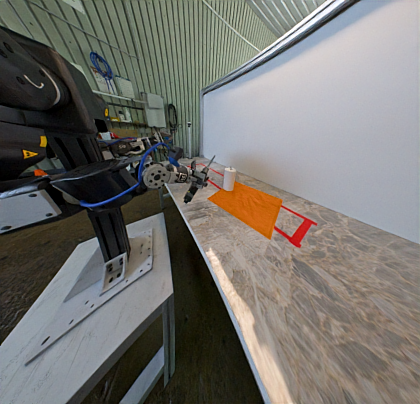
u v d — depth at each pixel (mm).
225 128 1100
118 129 2226
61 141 319
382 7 474
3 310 841
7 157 195
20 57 196
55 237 1187
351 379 242
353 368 249
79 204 213
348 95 510
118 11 1954
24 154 206
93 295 456
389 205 494
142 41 2134
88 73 1909
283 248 388
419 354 281
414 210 471
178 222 1271
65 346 398
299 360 240
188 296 766
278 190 739
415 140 446
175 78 2545
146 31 2140
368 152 496
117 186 215
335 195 574
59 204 198
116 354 388
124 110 2211
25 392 368
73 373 368
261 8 3202
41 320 444
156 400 581
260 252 369
